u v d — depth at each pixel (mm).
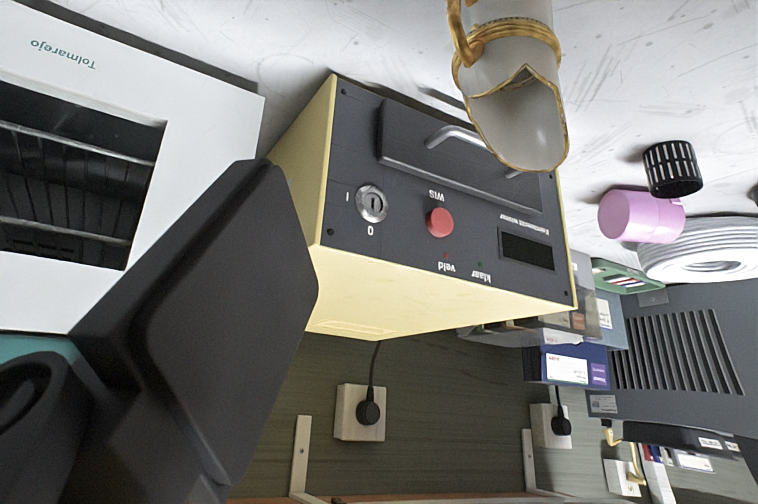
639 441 939
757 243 605
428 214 403
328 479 746
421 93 434
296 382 771
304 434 739
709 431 927
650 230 553
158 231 336
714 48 365
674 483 1166
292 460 728
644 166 505
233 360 60
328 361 812
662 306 943
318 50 391
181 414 51
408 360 896
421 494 802
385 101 409
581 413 1089
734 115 439
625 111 442
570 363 901
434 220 397
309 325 675
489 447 925
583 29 354
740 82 399
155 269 52
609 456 1088
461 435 901
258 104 417
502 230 449
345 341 841
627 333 990
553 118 244
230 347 59
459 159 432
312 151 395
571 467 1017
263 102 420
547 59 225
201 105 388
